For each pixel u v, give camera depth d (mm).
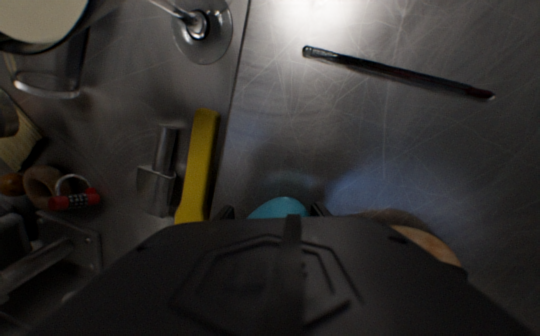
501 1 111
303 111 151
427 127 138
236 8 223
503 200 142
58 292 418
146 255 62
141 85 276
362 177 157
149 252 64
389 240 64
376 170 154
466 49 120
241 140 168
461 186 145
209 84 256
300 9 131
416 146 143
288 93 149
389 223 165
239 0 220
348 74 137
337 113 146
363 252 56
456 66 124
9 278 319
